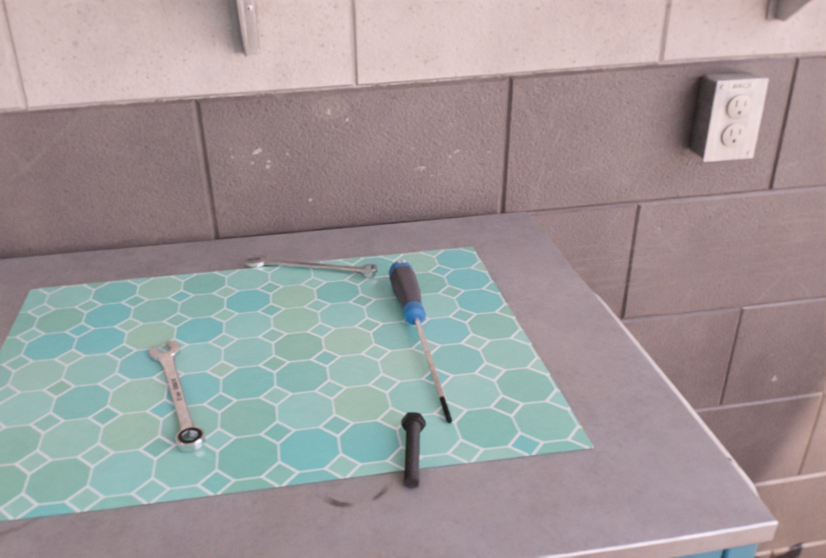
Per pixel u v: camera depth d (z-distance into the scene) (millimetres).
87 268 926
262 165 984
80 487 597
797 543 1506
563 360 725
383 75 950
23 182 952
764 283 1187
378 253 934
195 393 697
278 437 639
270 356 744
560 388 687
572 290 839
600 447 618
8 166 940
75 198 971
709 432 745
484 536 542
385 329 779
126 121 934
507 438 629
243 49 909
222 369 728
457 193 1041
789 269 1181
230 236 1025
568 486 582
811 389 1310
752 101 989
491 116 996
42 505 581
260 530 554
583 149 1037
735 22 981
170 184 979
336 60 933
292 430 647
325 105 959
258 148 973
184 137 953
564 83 989
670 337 1211
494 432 636
